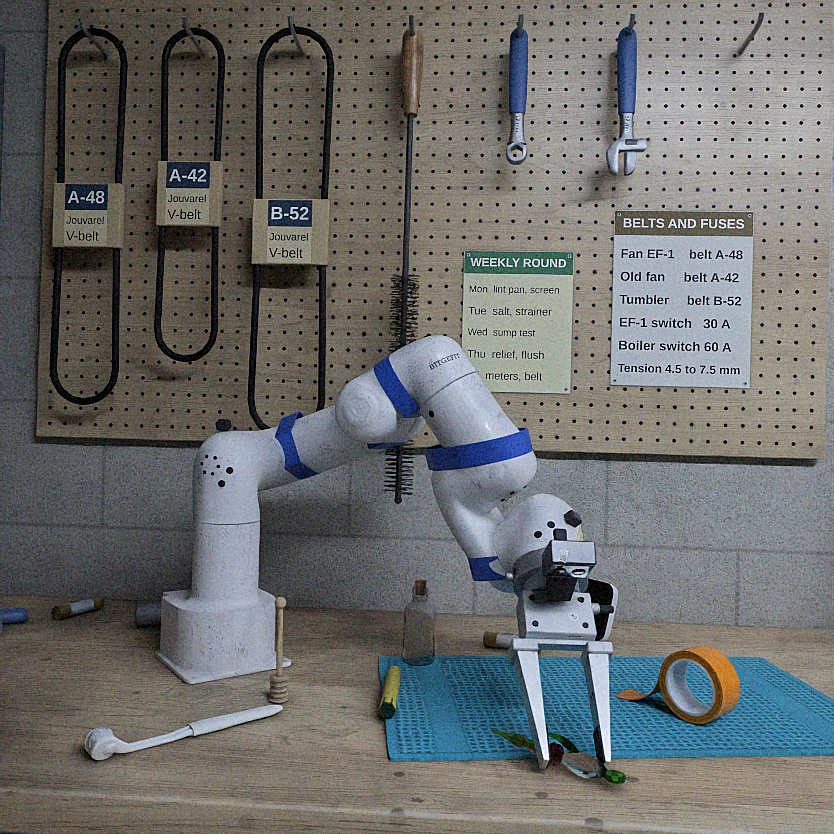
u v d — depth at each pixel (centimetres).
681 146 117.7
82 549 125.3
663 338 117.5
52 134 124.2
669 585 119.2
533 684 70.0
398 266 120.4
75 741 70.5
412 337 120.2
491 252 119.3
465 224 119.8
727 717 79.6
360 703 81.7
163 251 118.3
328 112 116.5
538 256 118.8
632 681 90.0
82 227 118.6
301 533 123.0
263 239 116.8
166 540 124.4
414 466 121.9
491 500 83.4
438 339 84.9
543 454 120.6
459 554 121.3
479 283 119.4
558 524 79.9
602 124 118.5
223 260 122.3
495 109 119.6
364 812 59.7
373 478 122.3
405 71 114.7
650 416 117.8
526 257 118.9
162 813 60.6
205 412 122.3
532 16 119.3
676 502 119.2
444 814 59.4
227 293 122.2
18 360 126.2
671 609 119.2
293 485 123.1
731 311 116.9
